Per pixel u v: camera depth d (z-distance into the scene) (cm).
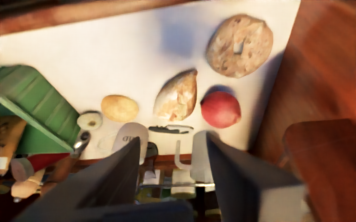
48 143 35.4
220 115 26.3
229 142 46.2
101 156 54.6
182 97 26.5
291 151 13.0
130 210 5.2
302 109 21.2
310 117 19.7
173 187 50.9
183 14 21.0
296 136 13.8
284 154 14.1
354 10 12.9
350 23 13.3
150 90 31.3
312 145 13.1
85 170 7.8
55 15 17.7
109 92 31.8
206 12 20.8
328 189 10.9
